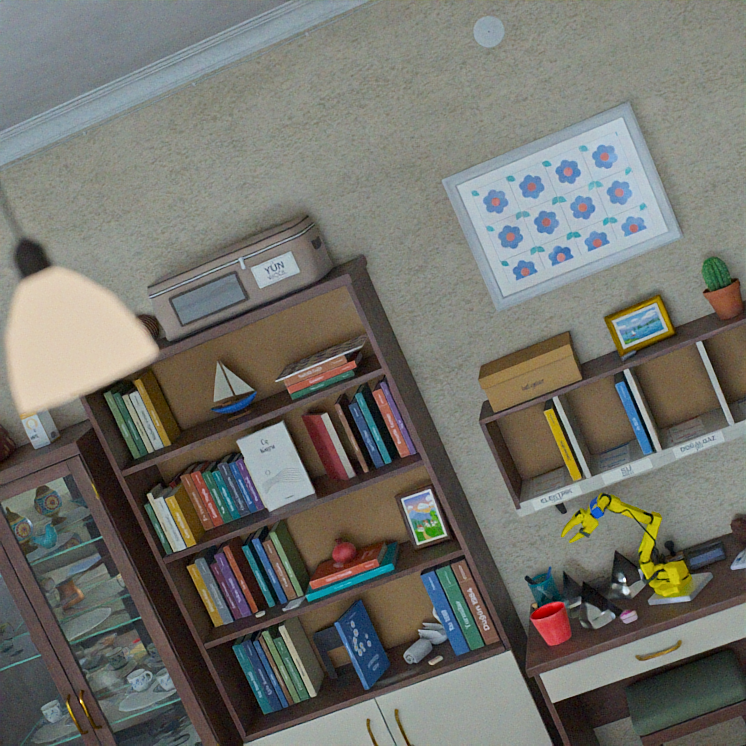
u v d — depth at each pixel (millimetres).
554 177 4699
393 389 4576
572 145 4671
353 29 4679
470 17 4631
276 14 4623
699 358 4775
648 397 4821
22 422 4830
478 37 4638
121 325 1732
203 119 4795
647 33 4581
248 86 4755
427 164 4744
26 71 3444
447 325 4850
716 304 4570
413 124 4722
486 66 4658
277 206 4829
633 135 4637
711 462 4849
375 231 4810
